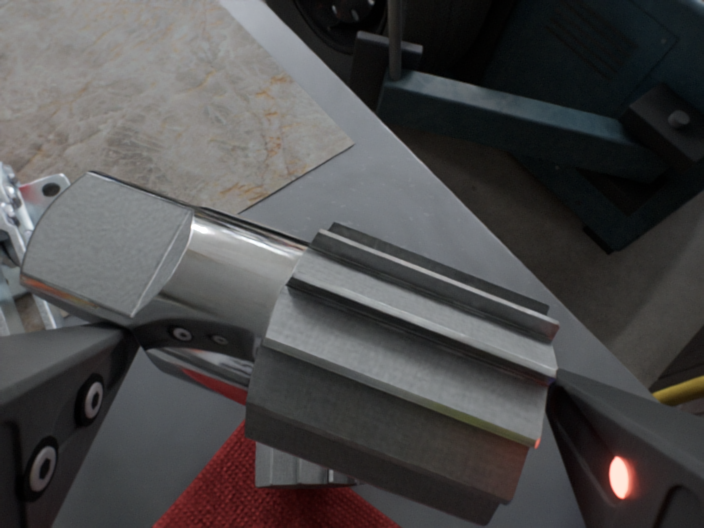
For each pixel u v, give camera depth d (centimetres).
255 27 32.4
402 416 8.2
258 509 21.0
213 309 8.7
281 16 143.5
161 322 8.9
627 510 7.2
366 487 22.0
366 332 8.3
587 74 113.9
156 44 30.6
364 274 9.0
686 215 149.4
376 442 8.2
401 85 99.1
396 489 8.8
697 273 141.2
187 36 31.2
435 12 103.6
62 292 9.2
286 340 8.1
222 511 20.7
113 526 20.1
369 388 8.3
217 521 20.6
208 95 29.6
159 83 29.4
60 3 30.9
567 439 9.1
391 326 8.5
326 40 138.2
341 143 29.5
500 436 8.1
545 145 105.3
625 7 100.3
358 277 8.8
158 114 28.5
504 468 8.0
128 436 21.5
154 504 20.6
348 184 28.4
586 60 112.0
